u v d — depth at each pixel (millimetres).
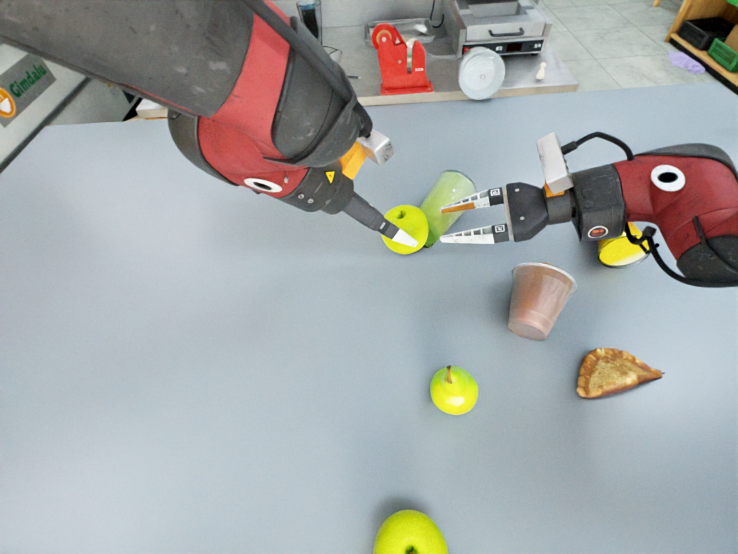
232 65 200
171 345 624
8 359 621
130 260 747
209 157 346
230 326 641
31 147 1021
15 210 858
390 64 1148
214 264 731
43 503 489
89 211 846
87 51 167
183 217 820
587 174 517
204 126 324
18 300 697
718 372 556
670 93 1050
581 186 512
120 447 527
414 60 1142
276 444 520
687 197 448
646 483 472
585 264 691
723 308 622
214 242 768
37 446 533
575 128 966
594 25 3590
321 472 495
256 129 241
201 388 575
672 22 3541
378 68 1318
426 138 969
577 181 517
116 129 1062
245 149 310
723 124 946
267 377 581
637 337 596
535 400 541
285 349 610
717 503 457
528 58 1313
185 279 711
